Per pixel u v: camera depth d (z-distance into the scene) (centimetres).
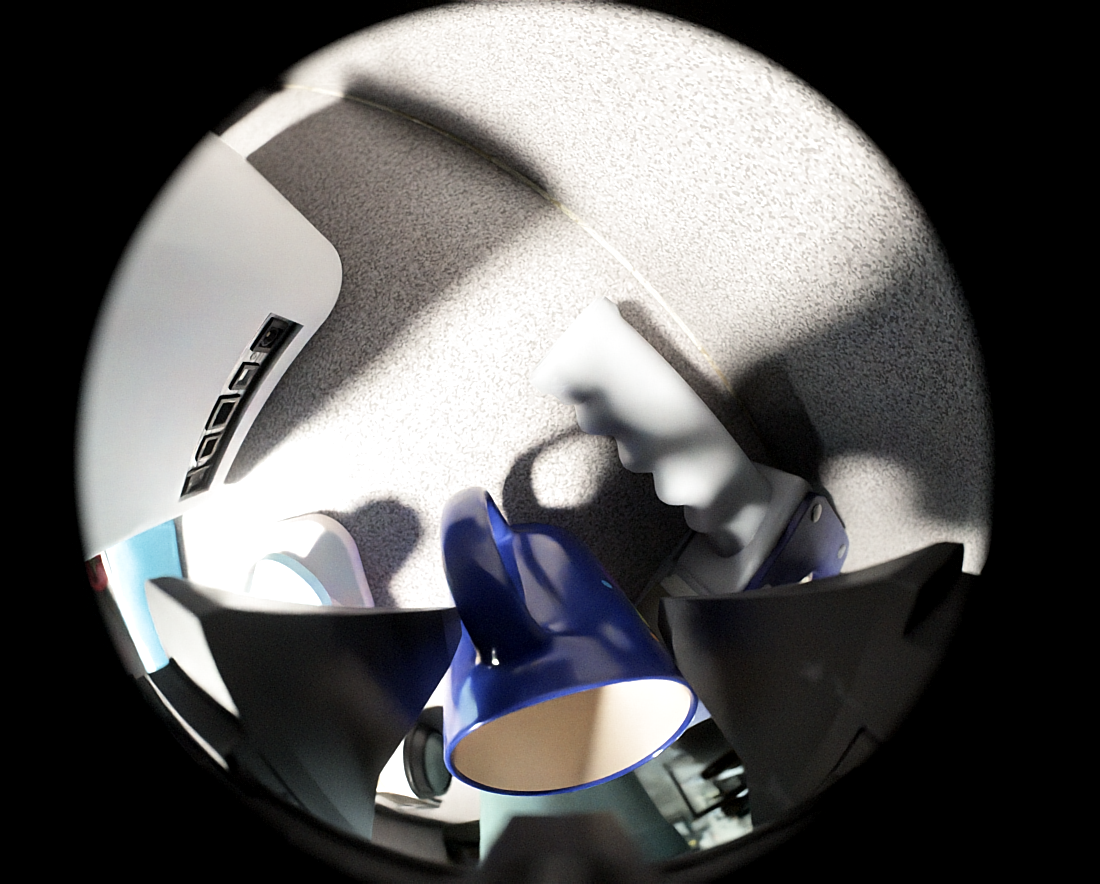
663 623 8.3
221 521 12.5
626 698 11.1
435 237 12.3
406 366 13.4
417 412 13.8
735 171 5.3
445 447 14.4
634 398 11.5
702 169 6.1
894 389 5.9
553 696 6.0
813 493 11.5
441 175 11.5
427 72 5.8
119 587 5.3
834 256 5.0
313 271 8.2
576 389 11.5
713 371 16.1
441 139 10.8
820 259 5.6
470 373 13.9
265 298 6.6
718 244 8.7
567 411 15.1
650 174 7.8
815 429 12.1
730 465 12.7
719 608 5.5
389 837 17.5
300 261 7.2
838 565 13.6
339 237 11.2
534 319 13.9
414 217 11.8
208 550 12.5
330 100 7.7
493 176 11.9
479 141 10.6
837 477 12.7
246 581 10.2
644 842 7.7
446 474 14.6
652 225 10.3
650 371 11.5
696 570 15.5
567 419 15.1
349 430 13.4
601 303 10.9
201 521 12.1
